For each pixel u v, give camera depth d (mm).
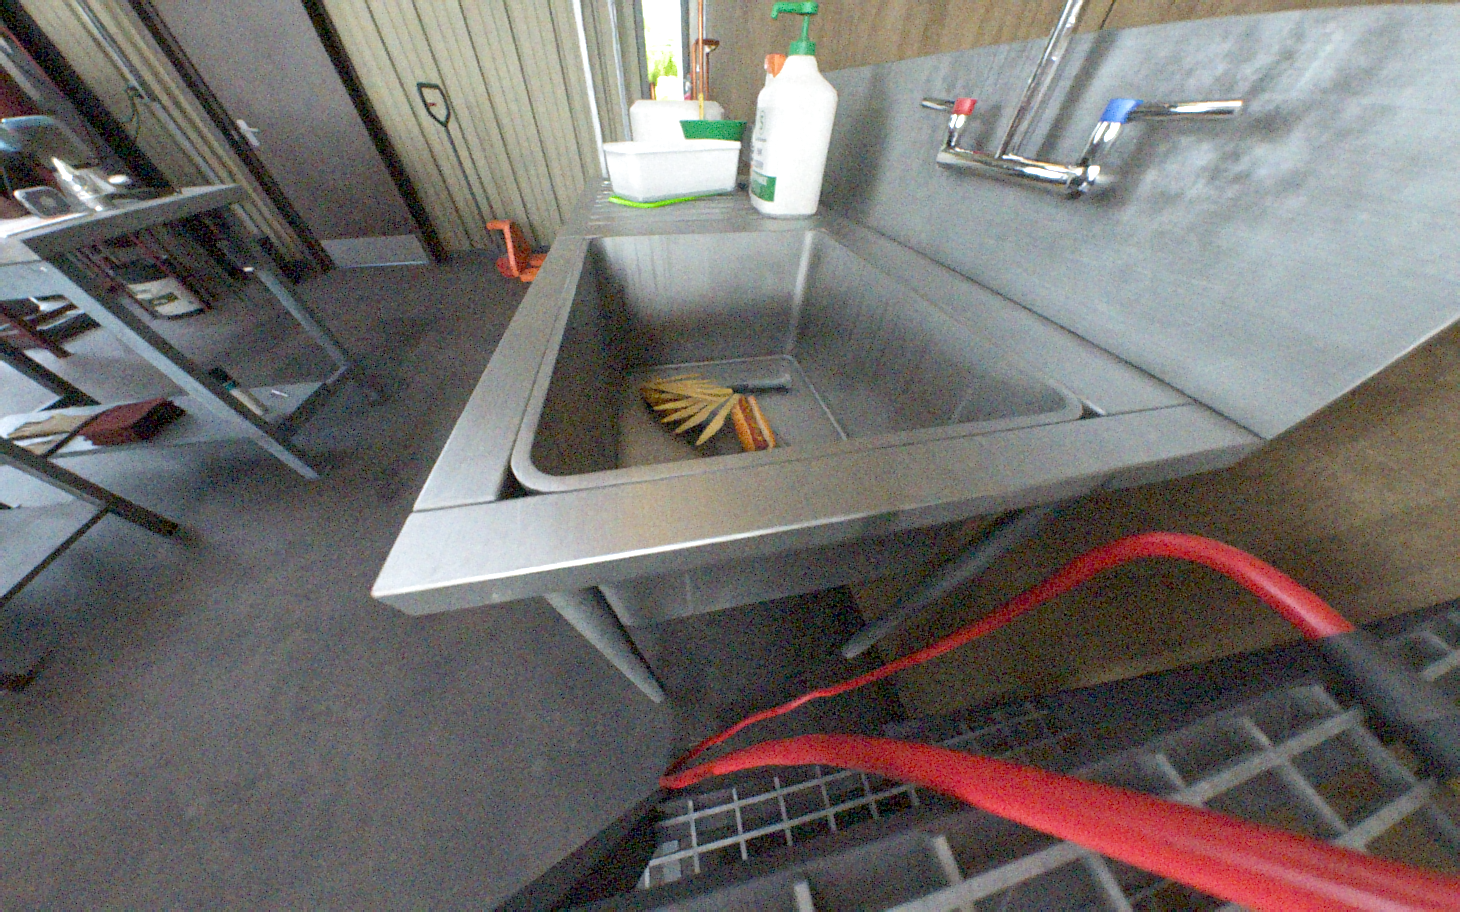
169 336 2132
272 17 2006
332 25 2129
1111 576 383
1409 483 205
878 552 388
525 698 835
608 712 819
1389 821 103
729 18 1447
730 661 900
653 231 624
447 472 212
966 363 371
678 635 944
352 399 1671
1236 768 116
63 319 2241
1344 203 197
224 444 1438
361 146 2515
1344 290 202
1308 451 245
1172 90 262
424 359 1939
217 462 1363
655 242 617
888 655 864
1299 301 220
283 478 1310
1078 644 425
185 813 665
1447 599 193
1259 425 244
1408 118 171
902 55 579
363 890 610
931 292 434
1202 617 312
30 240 659
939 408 416
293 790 702
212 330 2189
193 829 650
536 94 2554
